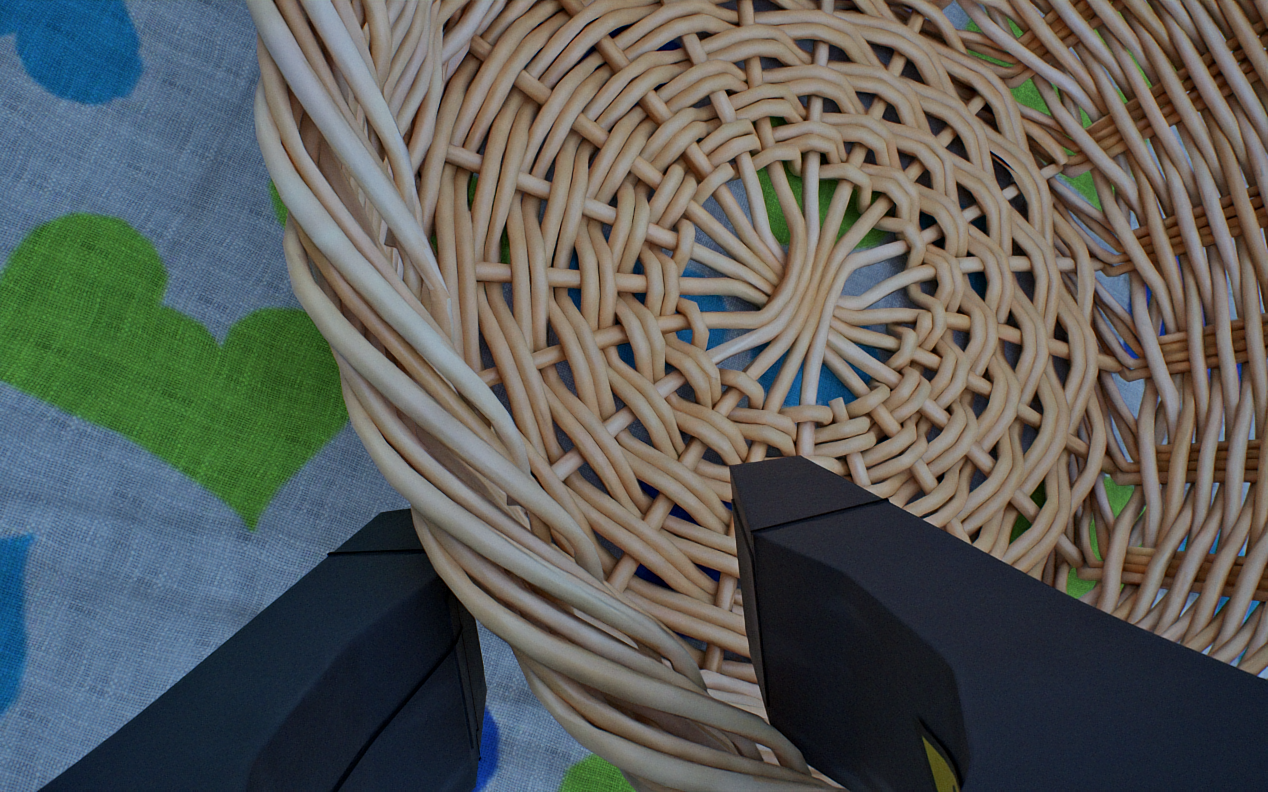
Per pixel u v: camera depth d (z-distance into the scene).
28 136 0.198
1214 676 0.097
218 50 0.215
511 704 0.207
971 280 0.274
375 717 0.123
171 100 0.209
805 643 0.129
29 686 0.179
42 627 0.181
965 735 0.095
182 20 0.214
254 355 0.204
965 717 0.096
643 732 0.127
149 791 0.099
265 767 0.104
